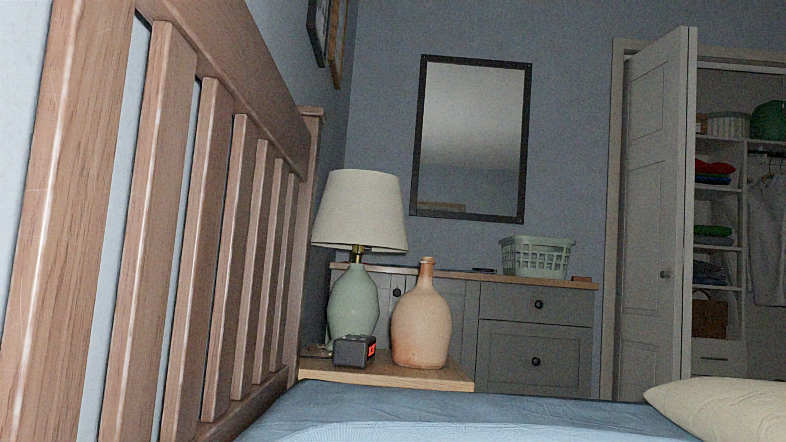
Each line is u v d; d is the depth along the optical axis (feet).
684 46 7.904
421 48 9.049
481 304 7.275
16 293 0.951
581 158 8.905
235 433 2.309
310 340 6.348
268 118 2.447
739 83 11.751
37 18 1.199
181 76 1.508
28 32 1.174
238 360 2.472
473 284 7.301
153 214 1.400
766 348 11.170
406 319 4.312
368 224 4.704
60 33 1.002
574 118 8.973
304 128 3.419
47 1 1.228
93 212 1.116
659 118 8.206
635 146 8.716
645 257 8.210
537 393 7.168
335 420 2.564
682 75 7.854
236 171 2.167
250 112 2.177
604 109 8.999
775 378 11.110
